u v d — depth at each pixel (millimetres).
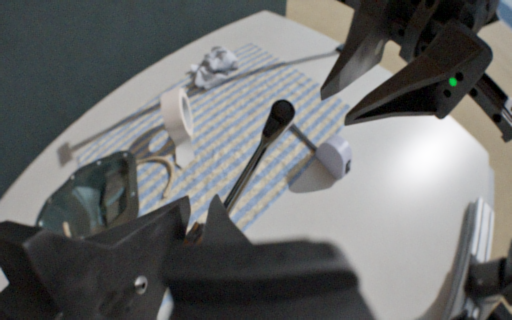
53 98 465
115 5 469
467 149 342
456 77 69
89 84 553
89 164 273
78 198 261
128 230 54
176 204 82
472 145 348
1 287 183
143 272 55
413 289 216
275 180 323
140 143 375
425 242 250
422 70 70
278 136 111
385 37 104
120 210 265
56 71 432
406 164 331
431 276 220
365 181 318
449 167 320
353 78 112
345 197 305
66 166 356
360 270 243
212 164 343
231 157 349
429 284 214
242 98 430
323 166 337
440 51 63
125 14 513
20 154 432
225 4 778
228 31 634
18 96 354
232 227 58
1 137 345
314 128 379
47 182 333
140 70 688
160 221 68
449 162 327
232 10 826
